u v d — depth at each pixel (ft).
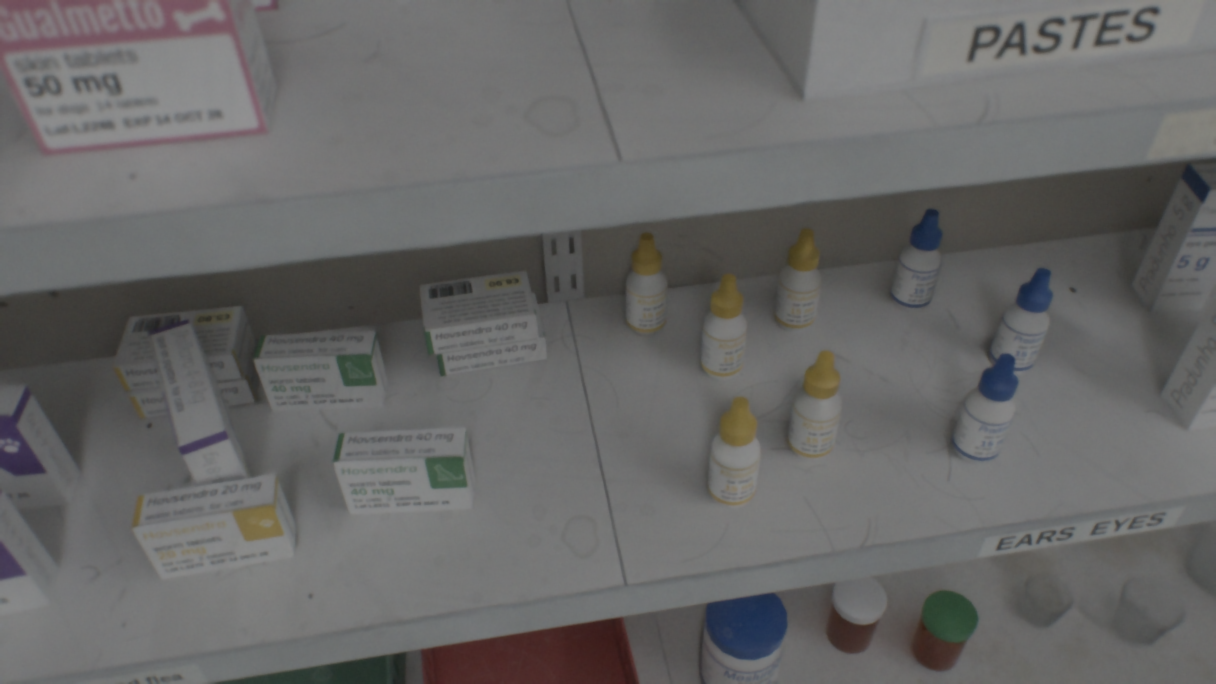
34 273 1.034
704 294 2.230
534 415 1.962
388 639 1.632
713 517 1.770
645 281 2.034
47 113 1.075
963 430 1.815
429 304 1.998
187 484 1.846
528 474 1.850
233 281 2.082
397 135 1.129
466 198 1.063
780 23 1.203
